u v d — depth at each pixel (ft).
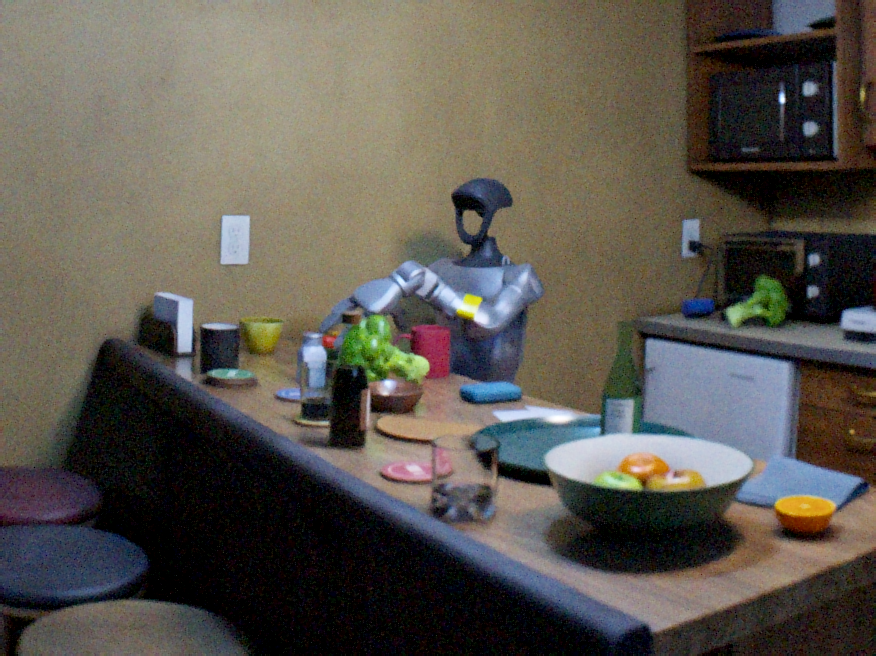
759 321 9.280
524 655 3.733
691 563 3.263
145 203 7.953
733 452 3.781
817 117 8.960
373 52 8.936
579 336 9.507
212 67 8.317
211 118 8.262
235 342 6.761
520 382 9.173
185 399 5.964
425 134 9.054
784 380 8.094
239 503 6.394
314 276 8.460
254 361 7.227
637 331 9.813
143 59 8.089
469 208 7.832
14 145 7.590
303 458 4.647
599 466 4.022
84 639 4.295
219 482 6.721
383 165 8.847
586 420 5.297
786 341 8.128
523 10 9.652
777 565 3.155
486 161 9.285
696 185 10.347
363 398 5.005
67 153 7.750
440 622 4.281
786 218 10.594
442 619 4.274
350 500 4.132
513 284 7.246
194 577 6.996
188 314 7.372
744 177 10.668
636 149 10.047
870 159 8.735
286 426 5.387
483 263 7.690
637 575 3.194
